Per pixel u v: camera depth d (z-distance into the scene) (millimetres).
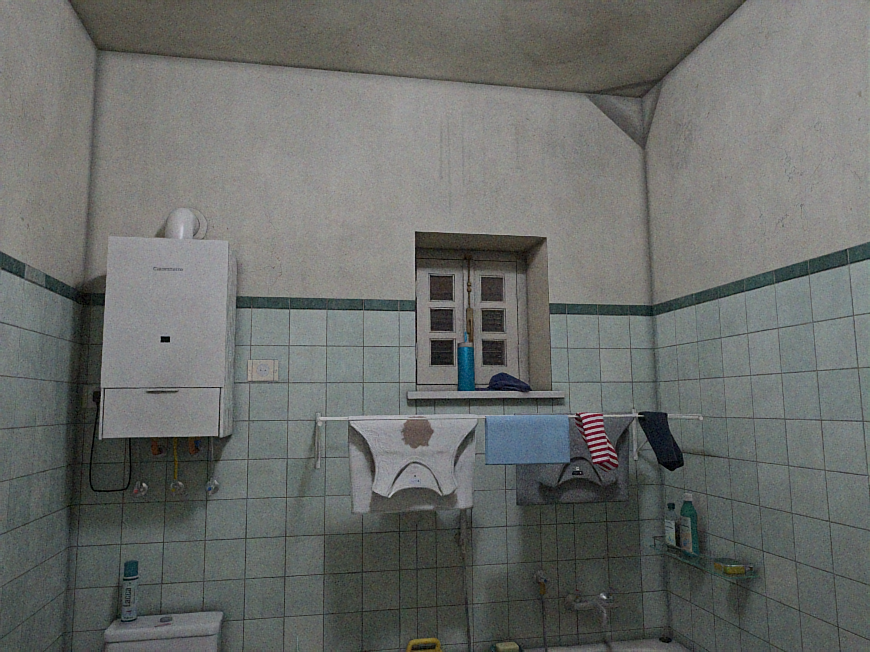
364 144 2726
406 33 2468
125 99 2560
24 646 1968
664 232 2798
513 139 2860
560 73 2778
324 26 2418
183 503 2416
